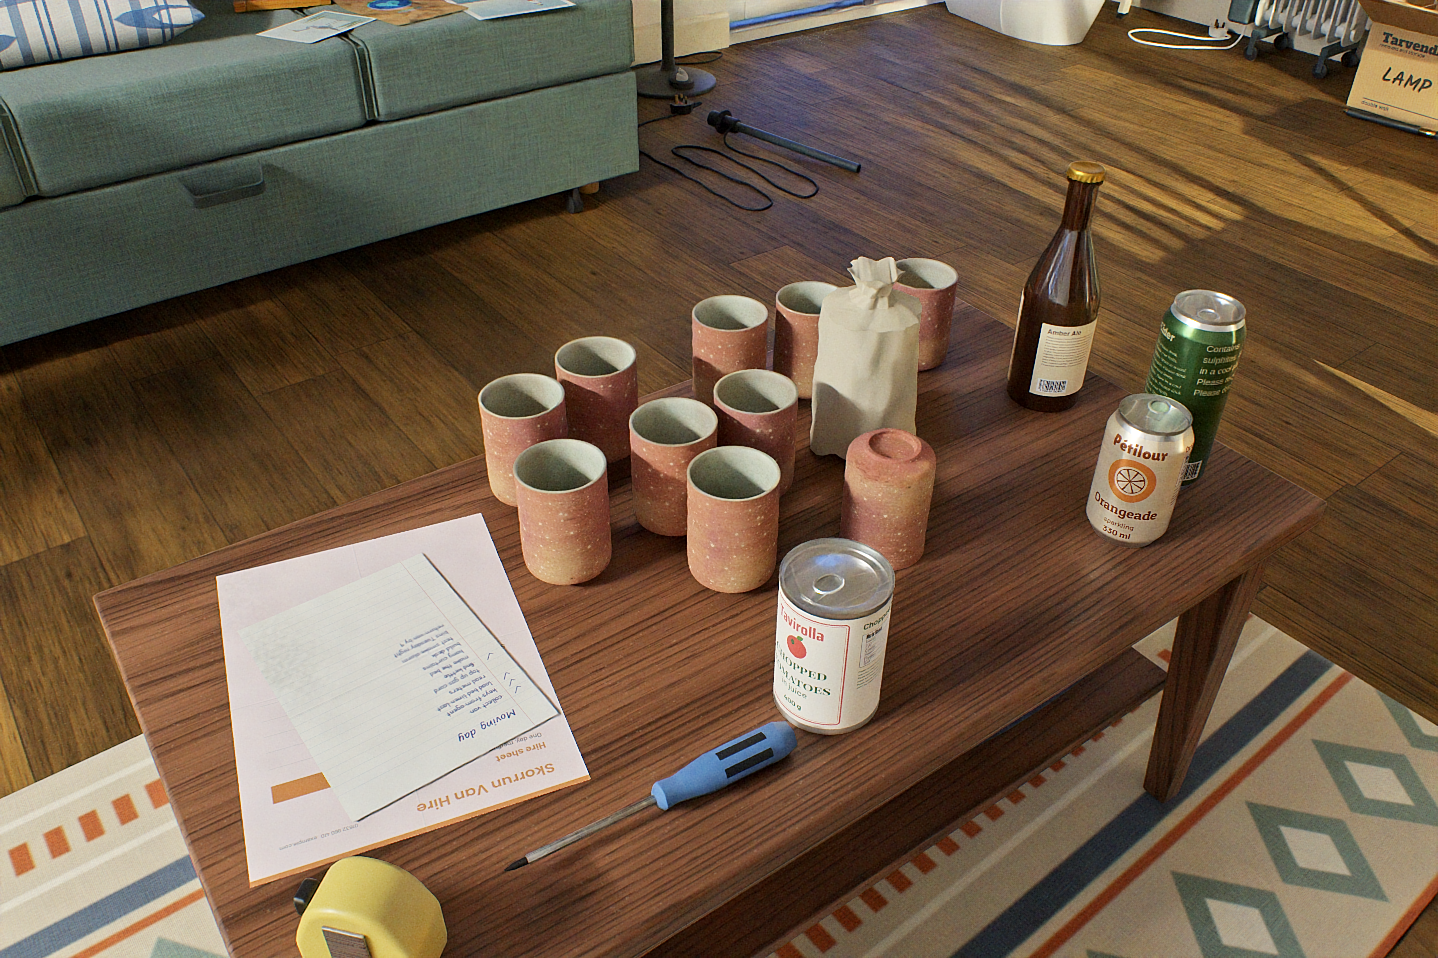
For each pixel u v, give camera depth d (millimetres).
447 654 814
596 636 833
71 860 1127
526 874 672
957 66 3313
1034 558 910
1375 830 1172
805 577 728
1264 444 1755
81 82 1776
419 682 792
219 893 657
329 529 929
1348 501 1640
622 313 2071
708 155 2710
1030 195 2539
